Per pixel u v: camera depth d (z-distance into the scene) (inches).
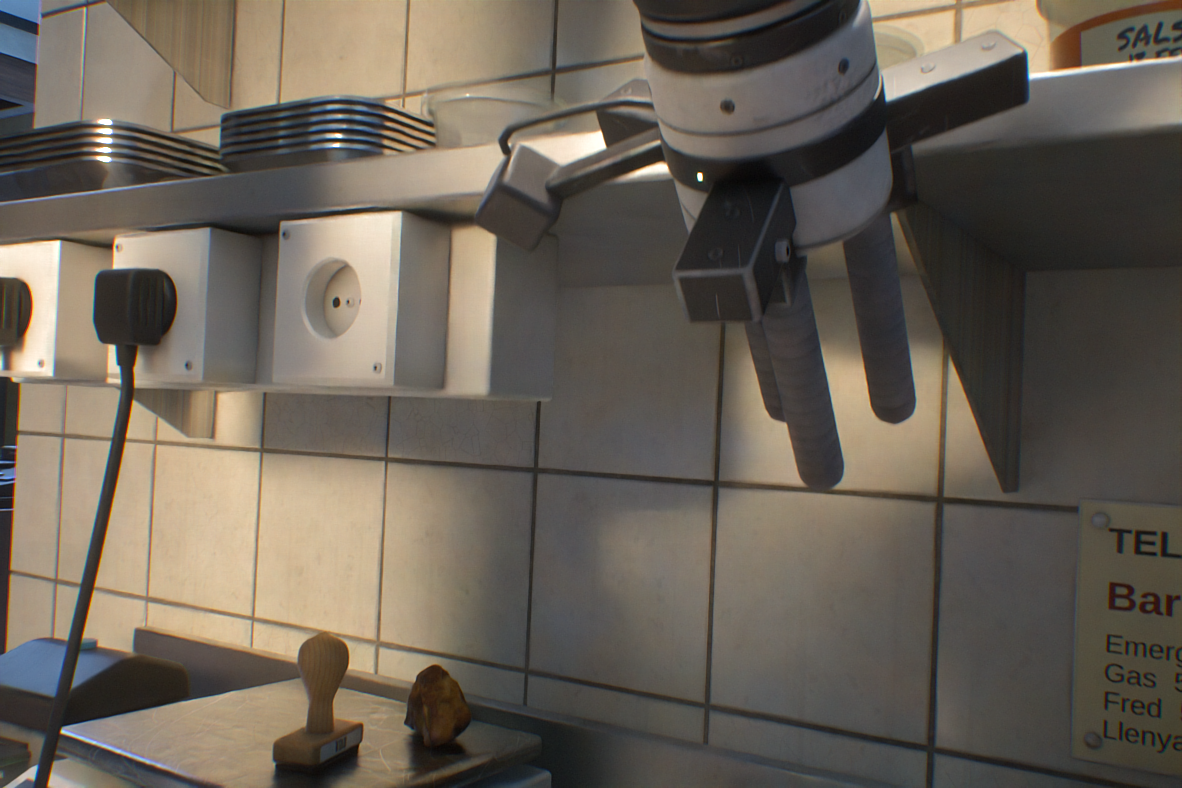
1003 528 26.22
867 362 16.03
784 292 13.40
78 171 31.17
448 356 22.32
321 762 26.28
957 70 13.42
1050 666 25.54
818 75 12.11
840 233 13.30
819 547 28.63
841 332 28.57
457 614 34.94
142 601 43.37
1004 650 26.09
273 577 39.44
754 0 11.57
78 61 47.07
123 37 45.46
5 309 27.02
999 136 15.21
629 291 32.03
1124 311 25.02
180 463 42.45
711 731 30.08
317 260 22.18
